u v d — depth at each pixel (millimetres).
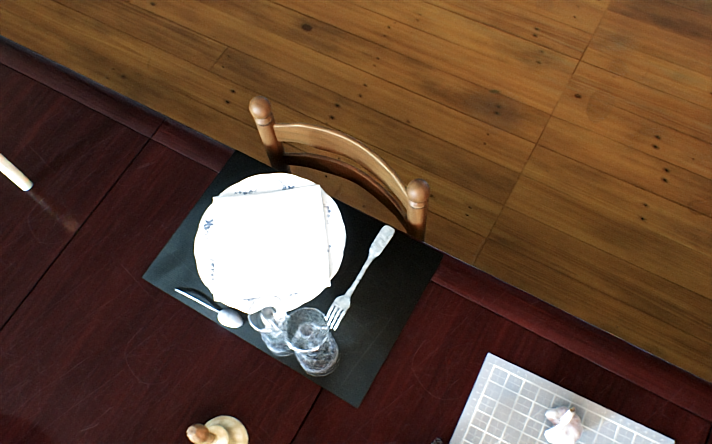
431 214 1973
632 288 1831
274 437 1002
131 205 1193
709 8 2217
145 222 1176
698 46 2155
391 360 1038
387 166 1126
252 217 1136
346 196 2021
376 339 1052
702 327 1771
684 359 1739
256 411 1021
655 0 2249
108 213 1190
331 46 2272
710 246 1865
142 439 1016
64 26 2406
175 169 1219
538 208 1955
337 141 1177
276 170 1198
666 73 2121
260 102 1134
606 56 2167
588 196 1959
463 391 1010
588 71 2147
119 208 1193
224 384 1043
